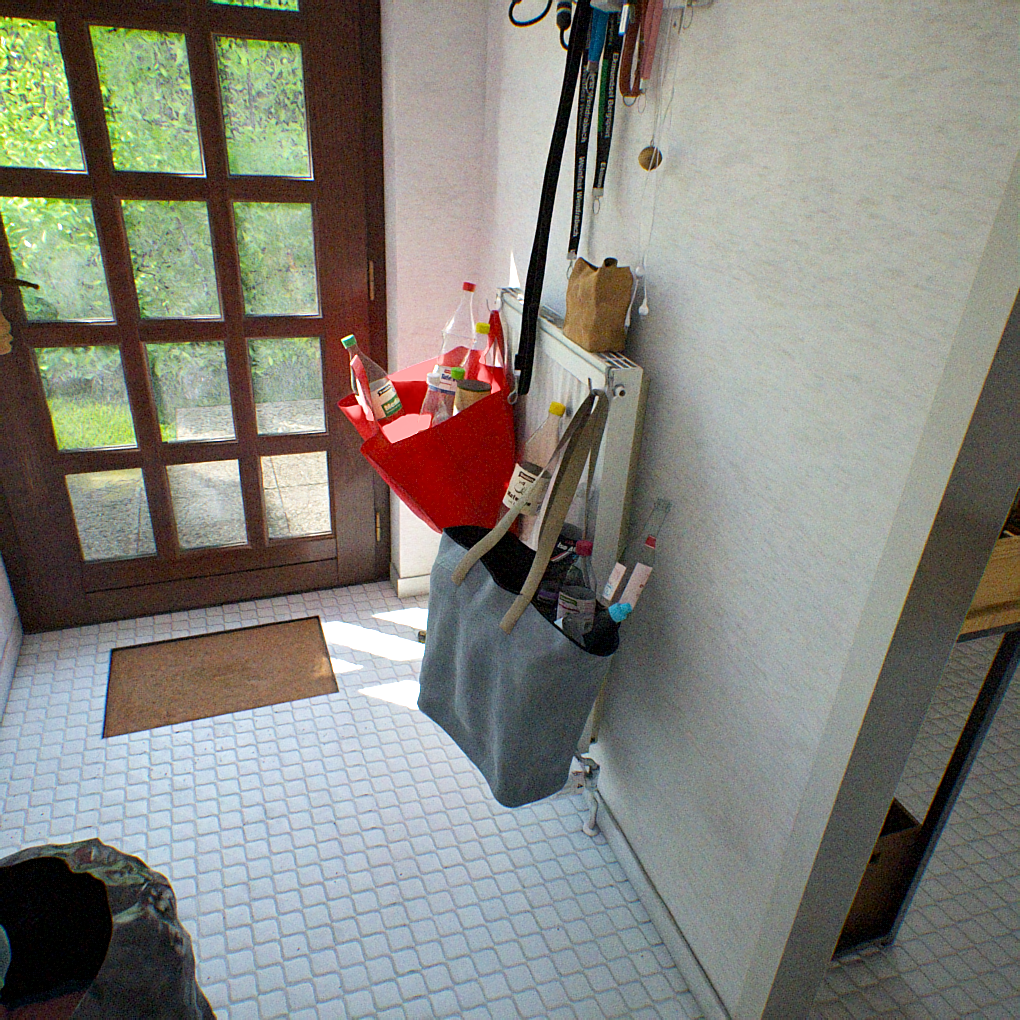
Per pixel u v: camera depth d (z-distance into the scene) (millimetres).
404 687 2267
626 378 1362
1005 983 1614
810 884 1188
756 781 1279
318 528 3022
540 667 1340
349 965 1562
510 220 1970
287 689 2239
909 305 895
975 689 2407
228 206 2037
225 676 2278
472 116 2037
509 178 1943
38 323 2025
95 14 1777
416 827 1850
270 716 2138
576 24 1426
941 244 850
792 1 1010
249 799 1895
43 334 2029
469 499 1777
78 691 2184
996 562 1173
